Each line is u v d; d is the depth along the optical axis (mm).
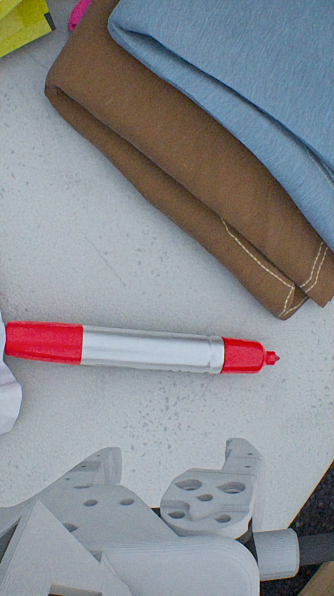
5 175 310
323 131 306
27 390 312
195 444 326
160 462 323
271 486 333
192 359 306
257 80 297
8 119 310
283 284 319
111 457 190
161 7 281
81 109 307
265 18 296
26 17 300
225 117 289
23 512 94
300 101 302
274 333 333
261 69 299
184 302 325
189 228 314
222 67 292
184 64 293
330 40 307
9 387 291
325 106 306
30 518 89
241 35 296
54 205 314
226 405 329
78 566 91
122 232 320
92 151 318
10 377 302
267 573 121
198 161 300
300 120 300
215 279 328
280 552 121
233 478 128
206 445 327
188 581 102
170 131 298
